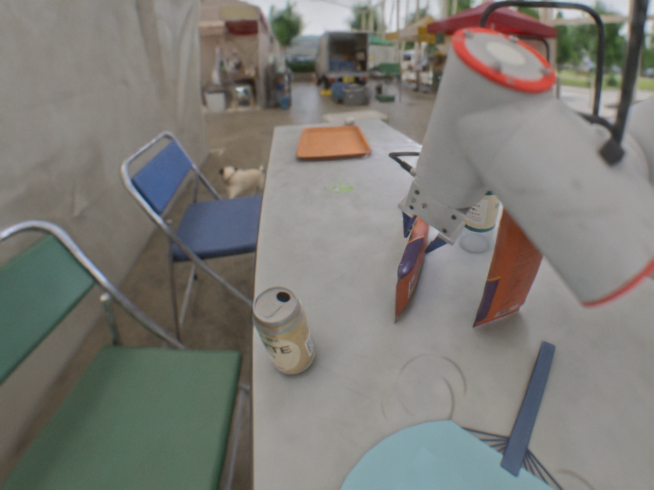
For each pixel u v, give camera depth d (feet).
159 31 4.330
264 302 0.613
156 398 0.677
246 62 24.170
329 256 1.270
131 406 0.587
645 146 0.447
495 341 0.758
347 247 1.360
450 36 30.718
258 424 0.414
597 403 0.431
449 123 0.575
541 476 0.294
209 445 0.578
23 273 0.497
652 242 0.249
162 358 0.898
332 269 1.173
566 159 0.374
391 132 3.850
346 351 0.729
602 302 0.275
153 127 4.063
